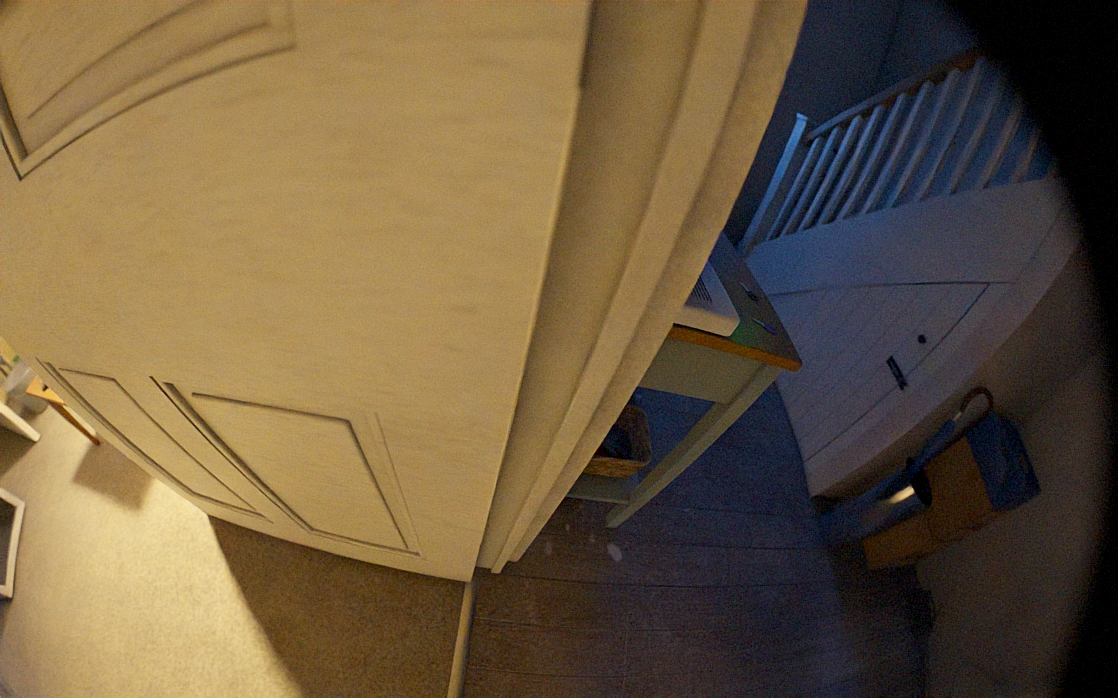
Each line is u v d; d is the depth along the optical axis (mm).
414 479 413
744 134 136
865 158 1115
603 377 281
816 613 889
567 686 834
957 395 494
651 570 1016
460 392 264
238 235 169
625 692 817
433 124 116
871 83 762
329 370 266
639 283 204
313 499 586
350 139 123
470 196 143
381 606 941
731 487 1176
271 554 994
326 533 818
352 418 345
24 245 156
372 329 224
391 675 838
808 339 1241
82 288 208
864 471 920
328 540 847
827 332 1114
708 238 202
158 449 573
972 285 374
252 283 200
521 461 442
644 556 1041
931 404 586
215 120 110
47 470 1036
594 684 835
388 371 257
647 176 156
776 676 789
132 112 94
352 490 504
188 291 209
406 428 320
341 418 348
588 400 308
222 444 466
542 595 977
